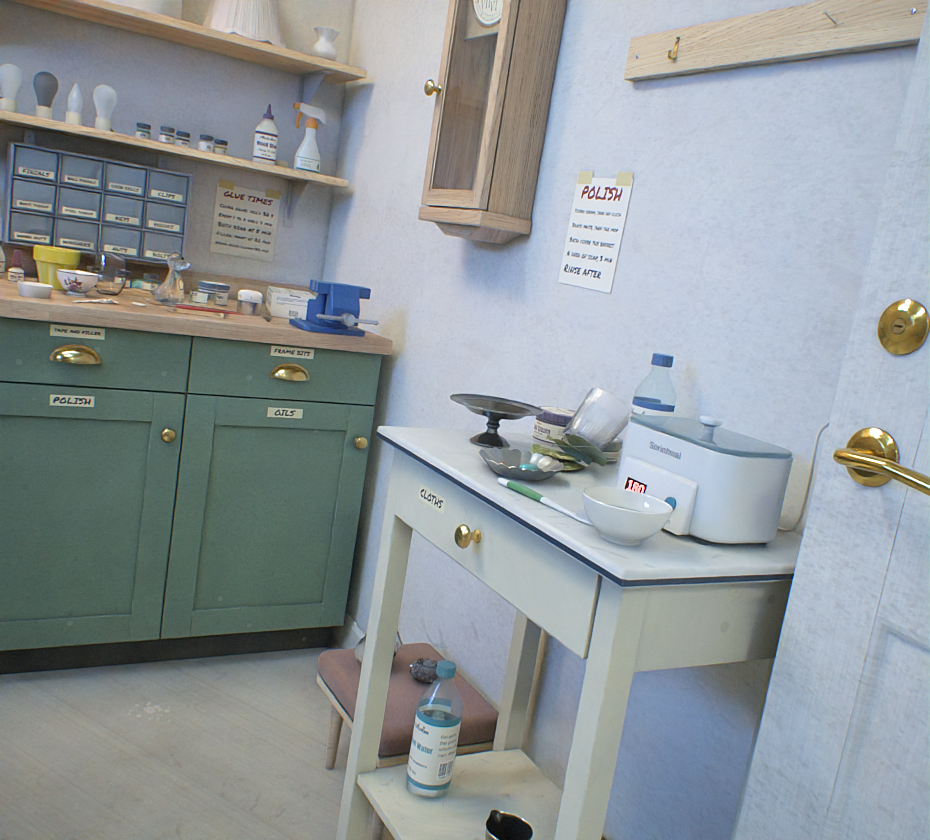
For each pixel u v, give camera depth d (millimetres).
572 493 1307
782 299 1343
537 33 1830
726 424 1423
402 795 1595
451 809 1578
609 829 1619
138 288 2546
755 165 1401
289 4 2721
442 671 1573
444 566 2171
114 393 2131
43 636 2182
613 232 1680
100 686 2240
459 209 1931
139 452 2196
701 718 1442
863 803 1001
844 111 1269
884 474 919
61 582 2181
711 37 1464
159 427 2197
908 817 950
